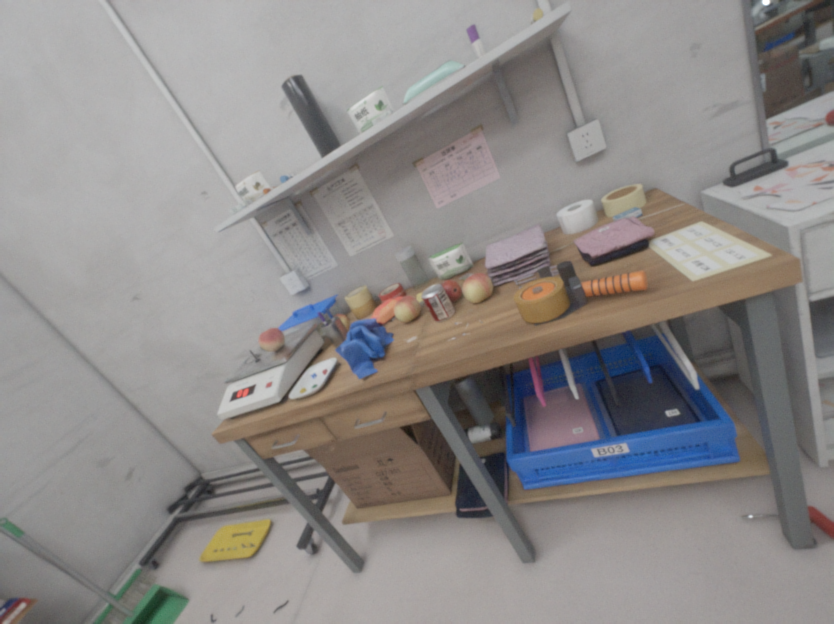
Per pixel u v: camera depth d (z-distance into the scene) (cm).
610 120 106.9
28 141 151.2
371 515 139.6
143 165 145.5
